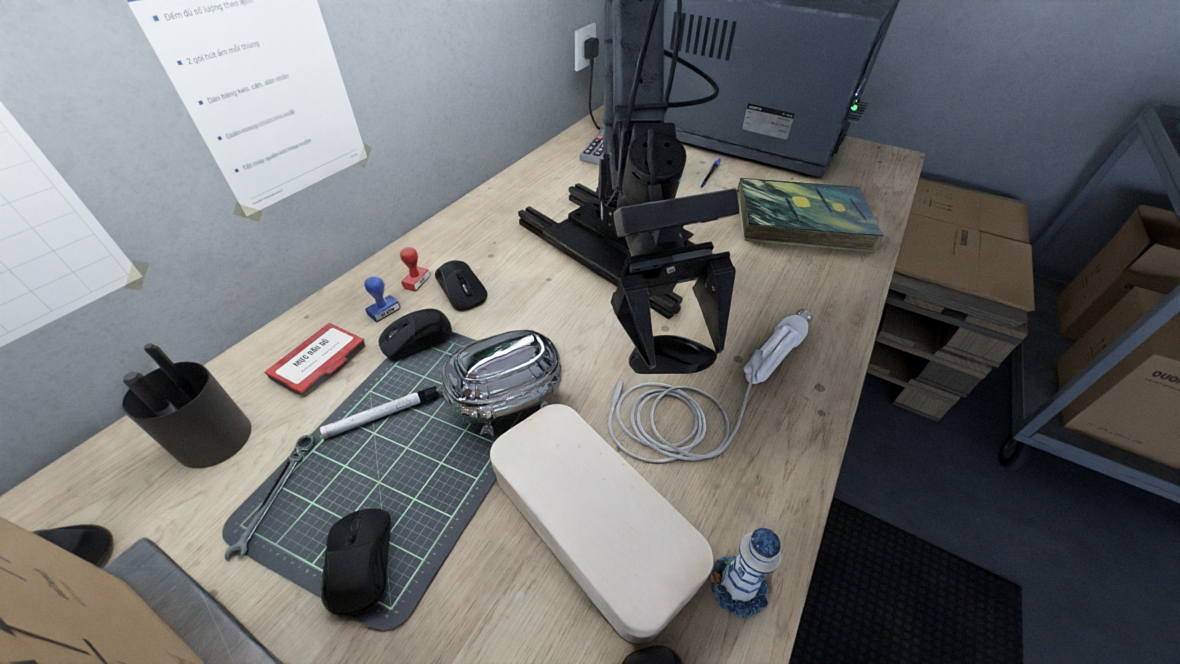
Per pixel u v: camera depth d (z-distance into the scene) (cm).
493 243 90.4
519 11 97.9
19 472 57.4
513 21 97.6
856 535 139.2
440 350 71.4
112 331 59.8
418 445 60.4
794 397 66.8
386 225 89.5
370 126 79.1
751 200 95.7
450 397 58.0
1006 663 118.4
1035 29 157.9
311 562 50.7
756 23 96.3
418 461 58.9
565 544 47.3
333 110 72.9
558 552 49.8
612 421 63.6
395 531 53.0
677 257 53.6
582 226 87.7
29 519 53.6
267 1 60.6
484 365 56.4
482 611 48.0
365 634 46.5
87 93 50.3
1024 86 167.1
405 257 77.0
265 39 61.9
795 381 68.8
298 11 63.9
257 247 70.9
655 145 50.9
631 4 58.3
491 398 56.2
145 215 58.3
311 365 67.3
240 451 59.7
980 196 181.3
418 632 46.6
